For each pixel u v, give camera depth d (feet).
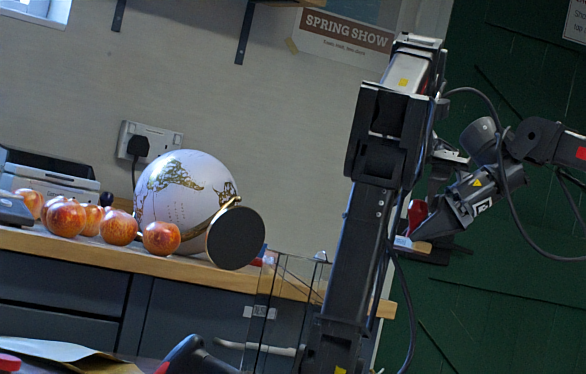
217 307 9.101
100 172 11.188
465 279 12.954
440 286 12.916
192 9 11.423
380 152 6.130
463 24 12.668
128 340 8.831
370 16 12.206
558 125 7.267
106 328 8.754
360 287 5.989
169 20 11.338
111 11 11.101
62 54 10.947
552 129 7.297
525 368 13.471
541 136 7.305
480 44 12.788
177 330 8.983
